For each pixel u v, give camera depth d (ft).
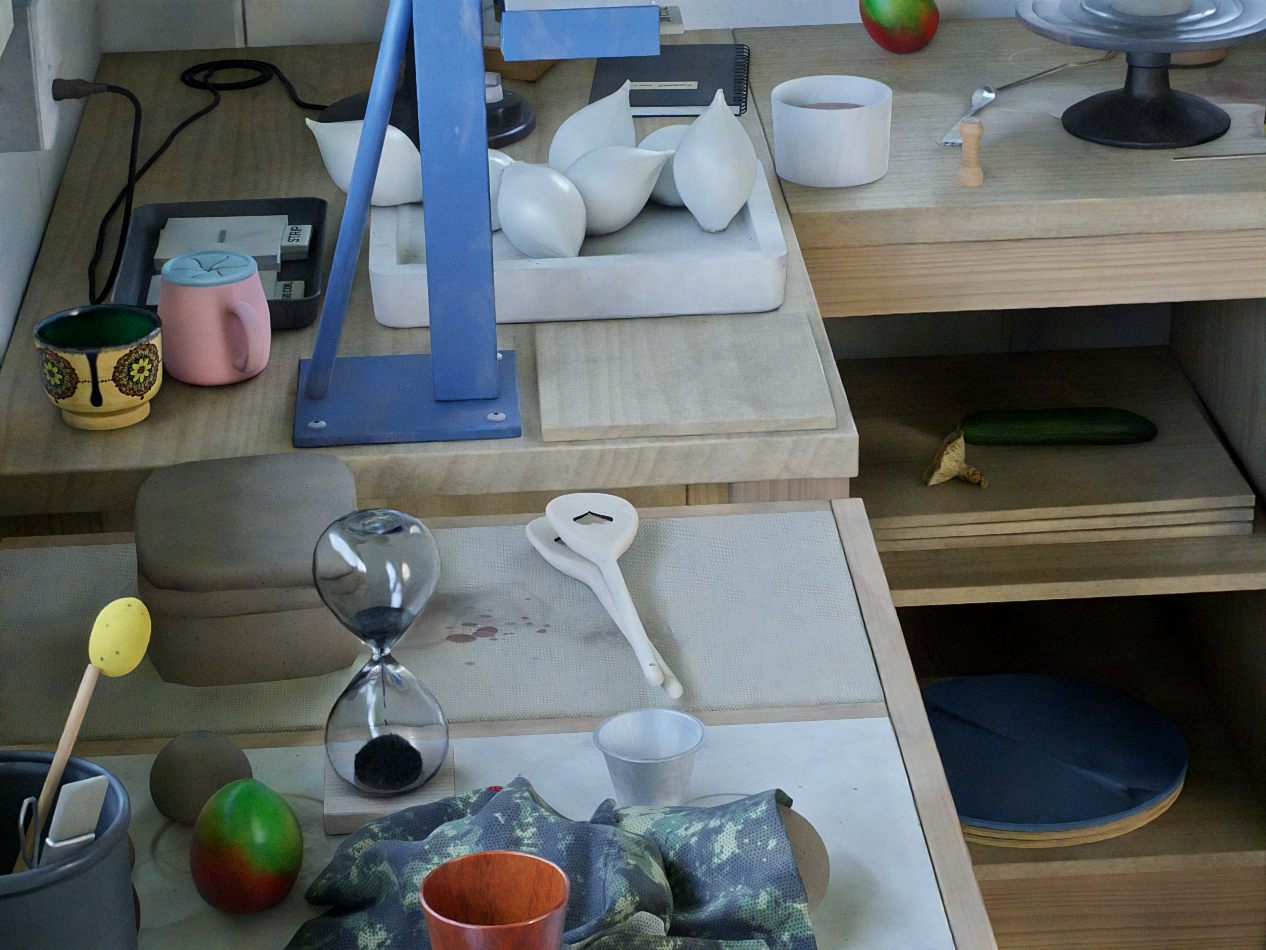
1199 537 10.392
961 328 11.865
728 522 7.874
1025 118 10.323
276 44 11.299
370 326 8.777
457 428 8.026
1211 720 11.357
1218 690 11.379
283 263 9.213
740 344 8.480
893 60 10.946
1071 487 10.482
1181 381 11.598
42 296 9.051
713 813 6.194
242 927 6.223
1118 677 11.671
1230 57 10.879
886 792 6.641
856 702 7.023
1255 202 9.625
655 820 6.276
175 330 8.332
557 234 8.823
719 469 8.033
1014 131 10.203
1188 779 10.978
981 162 9.930
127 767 6.818
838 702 7.021
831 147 9.679
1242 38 9.773
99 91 8.566
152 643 7.160
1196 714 11.401
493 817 6.073
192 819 6.548
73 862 5.134
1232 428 10.979
